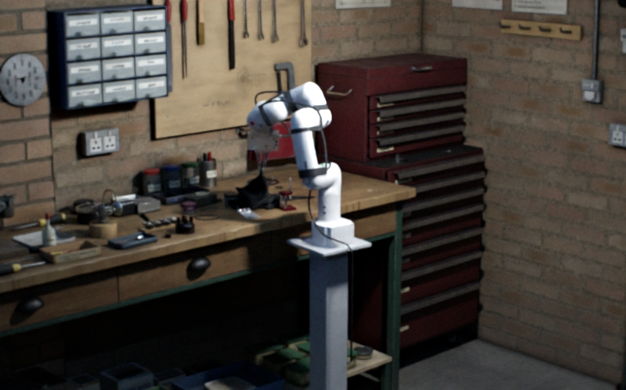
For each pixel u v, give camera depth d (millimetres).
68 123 4026
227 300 4694
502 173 5004
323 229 3831
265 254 3970
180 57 4279
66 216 3971
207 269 3799
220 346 4707
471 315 5088
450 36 5114
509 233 5022
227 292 4684
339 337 3965
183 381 4184
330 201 3846
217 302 4658
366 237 4315
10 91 3711
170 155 4366
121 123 4185
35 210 3867
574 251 4759
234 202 4096
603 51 4494
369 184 4474
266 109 3874
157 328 4462
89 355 4257
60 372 4046
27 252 3489
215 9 4354
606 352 4703
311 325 3988
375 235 4348
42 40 3773
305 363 4320
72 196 4089
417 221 4668
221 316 4684
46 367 4001
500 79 4928
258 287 4801
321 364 3971
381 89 4605
